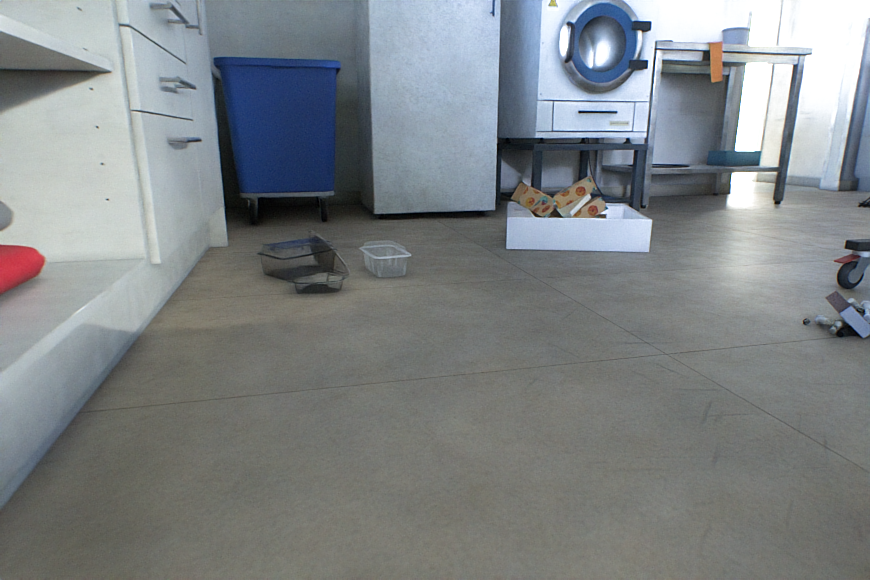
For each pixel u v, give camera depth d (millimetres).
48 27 943
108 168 1017
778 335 1139
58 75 964
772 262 1807
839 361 1006
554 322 1220
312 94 2491
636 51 2669
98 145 1004
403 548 548
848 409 828
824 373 955
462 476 665
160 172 1141
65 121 983
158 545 553
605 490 638
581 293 1448
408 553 542
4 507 610
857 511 602
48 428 733
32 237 1016
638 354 1040
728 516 594
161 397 869
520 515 596
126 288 1087
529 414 814
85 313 762
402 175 2697
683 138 3818
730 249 2018
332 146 2595
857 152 4184
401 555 539
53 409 750
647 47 2720
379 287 1508
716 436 754
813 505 612
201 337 1130
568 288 1496
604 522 585
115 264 1013
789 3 4701
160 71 1196
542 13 2562
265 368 978
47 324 687
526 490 639
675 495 629
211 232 2059
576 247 2000
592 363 998
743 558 535
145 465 688
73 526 580
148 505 613
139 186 1057
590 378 936
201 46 1767
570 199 2239
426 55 2585
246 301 1380
